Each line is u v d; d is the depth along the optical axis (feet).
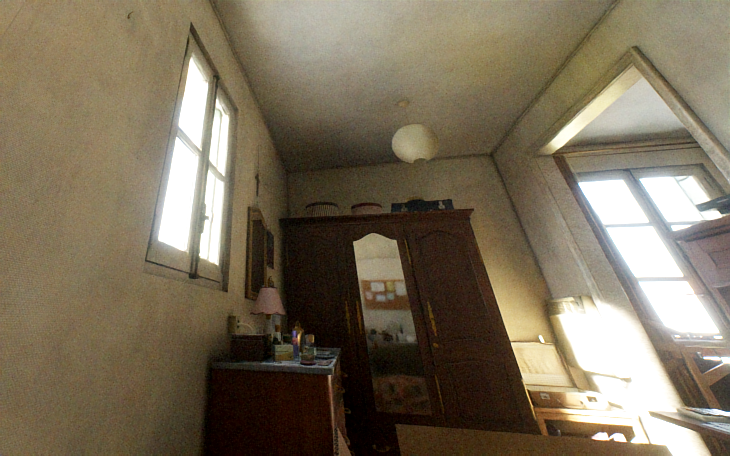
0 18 2.089
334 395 4.373
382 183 12.320
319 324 8.718
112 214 2.897
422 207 10.011
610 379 7.530
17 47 2.182
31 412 1.982
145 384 3.062
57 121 2.431
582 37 7.020
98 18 3.029
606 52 6.586
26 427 1.942
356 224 9.878
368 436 7.389
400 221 9.599
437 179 11.882
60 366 2.212
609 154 10.582
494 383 7.276
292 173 13.496
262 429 3.891
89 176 2.681
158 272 3.669
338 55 7.627
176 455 3.417
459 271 8.541
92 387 2.454
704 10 4.841
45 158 2.292
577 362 8.101
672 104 5.401
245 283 6.366
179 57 4.662
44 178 2.264
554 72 8.006
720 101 4.781
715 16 4.716
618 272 8.573
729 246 3.797
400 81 8.409
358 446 7.345
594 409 7.096
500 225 10.611
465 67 7.907
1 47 2.072
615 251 8.893
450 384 7.443
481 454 0.722
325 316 8.779
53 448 2.093
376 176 12.521
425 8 6.445
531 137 9.386
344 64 7.890
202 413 4.074
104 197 2.824
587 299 7.695
